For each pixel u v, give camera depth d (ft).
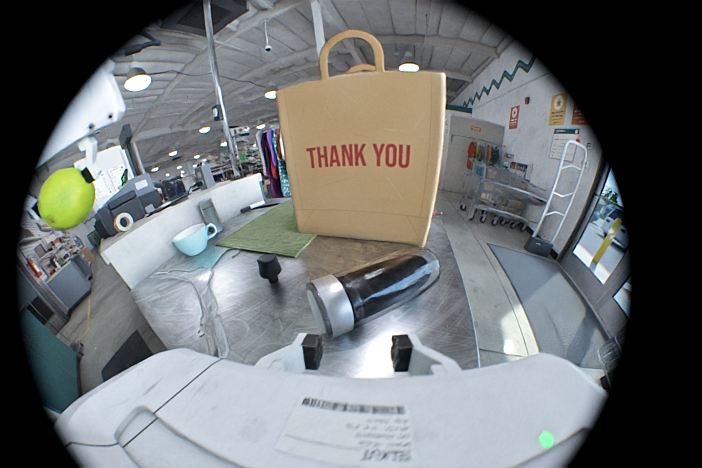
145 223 1.135
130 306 4.646
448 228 6.667
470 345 0.535
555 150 2.957
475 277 4.139
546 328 2.312
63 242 6.063
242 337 0.695
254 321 0.760
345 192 1.056
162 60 4.329
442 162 12.392
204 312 0.813
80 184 0.200
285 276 0.996
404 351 0.270
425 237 1.053
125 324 3.907
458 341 0.561
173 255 1.488
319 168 0.999
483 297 3.542
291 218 1.702
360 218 1.143
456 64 7.366
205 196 1.675
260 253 1.241
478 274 4.216
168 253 1.429
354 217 1.153
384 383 0.164
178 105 13.731
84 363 2.454
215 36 4.498
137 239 1.089
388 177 0.899
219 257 1.219
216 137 45.204
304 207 1.229
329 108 0.725
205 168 1.971
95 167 0.228
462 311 0.665
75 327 3.702
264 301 0.855
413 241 1.103
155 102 9.706
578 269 2.801
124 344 3.231
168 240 1.400
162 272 1.230
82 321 4.038
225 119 1.690
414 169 0.811
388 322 0.688
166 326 0.757
